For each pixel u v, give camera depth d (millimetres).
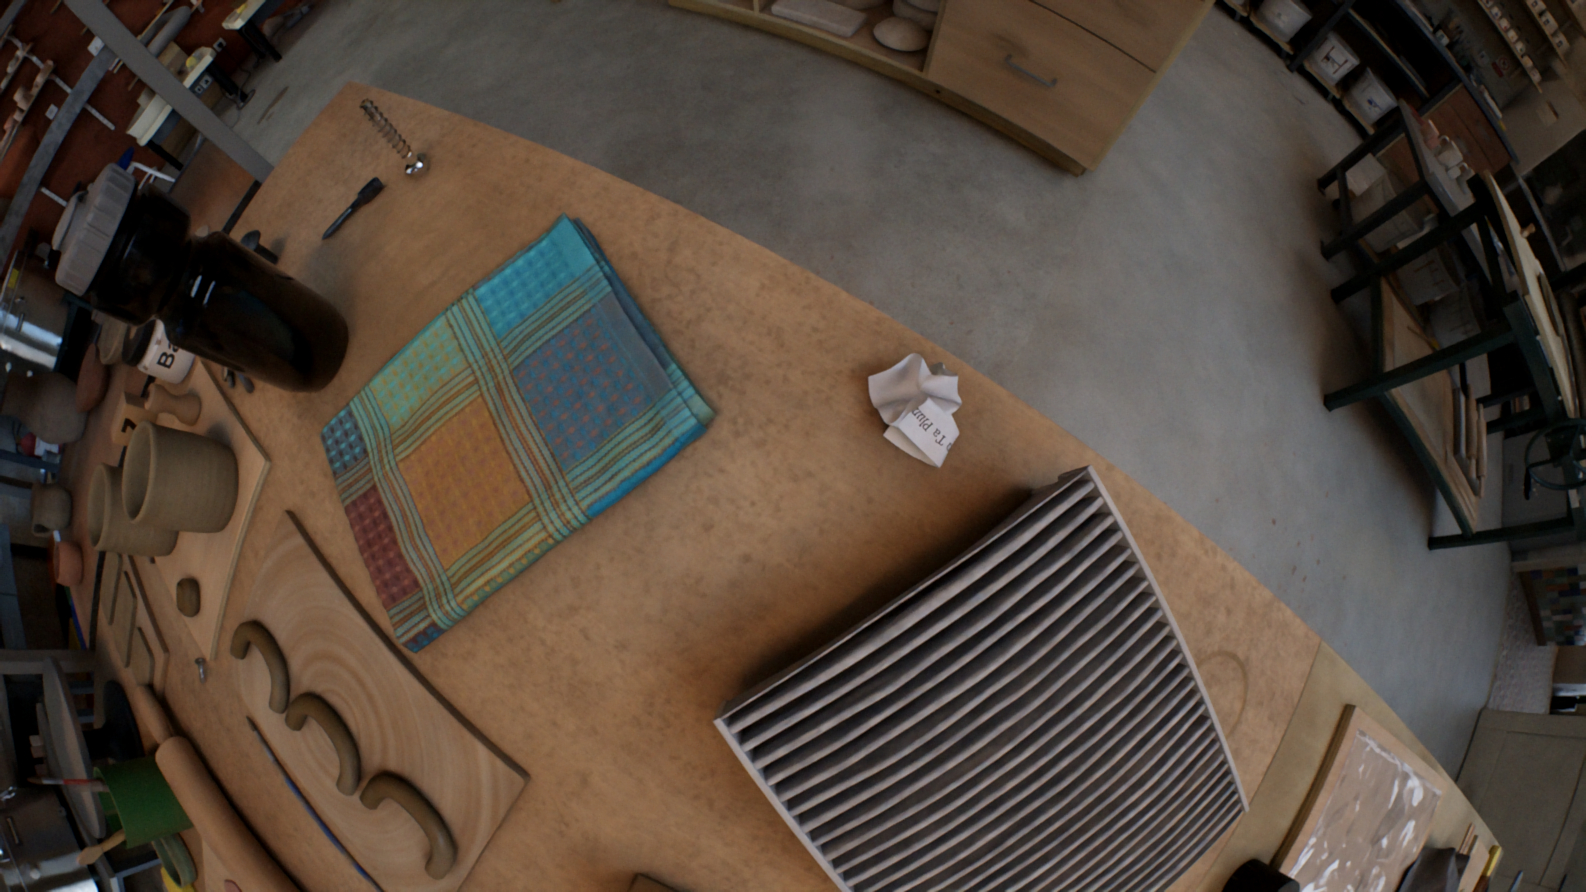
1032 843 187
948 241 1165
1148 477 1066
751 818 240
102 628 227
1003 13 839
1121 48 746
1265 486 1064
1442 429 848
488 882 224
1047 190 1205
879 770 195
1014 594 209
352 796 221
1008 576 210
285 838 214
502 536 249
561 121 1241
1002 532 214
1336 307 1184
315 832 219
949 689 203
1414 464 1083
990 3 832
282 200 318
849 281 1141
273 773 225
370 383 261
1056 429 279
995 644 216
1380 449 1090
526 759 242
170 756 180
